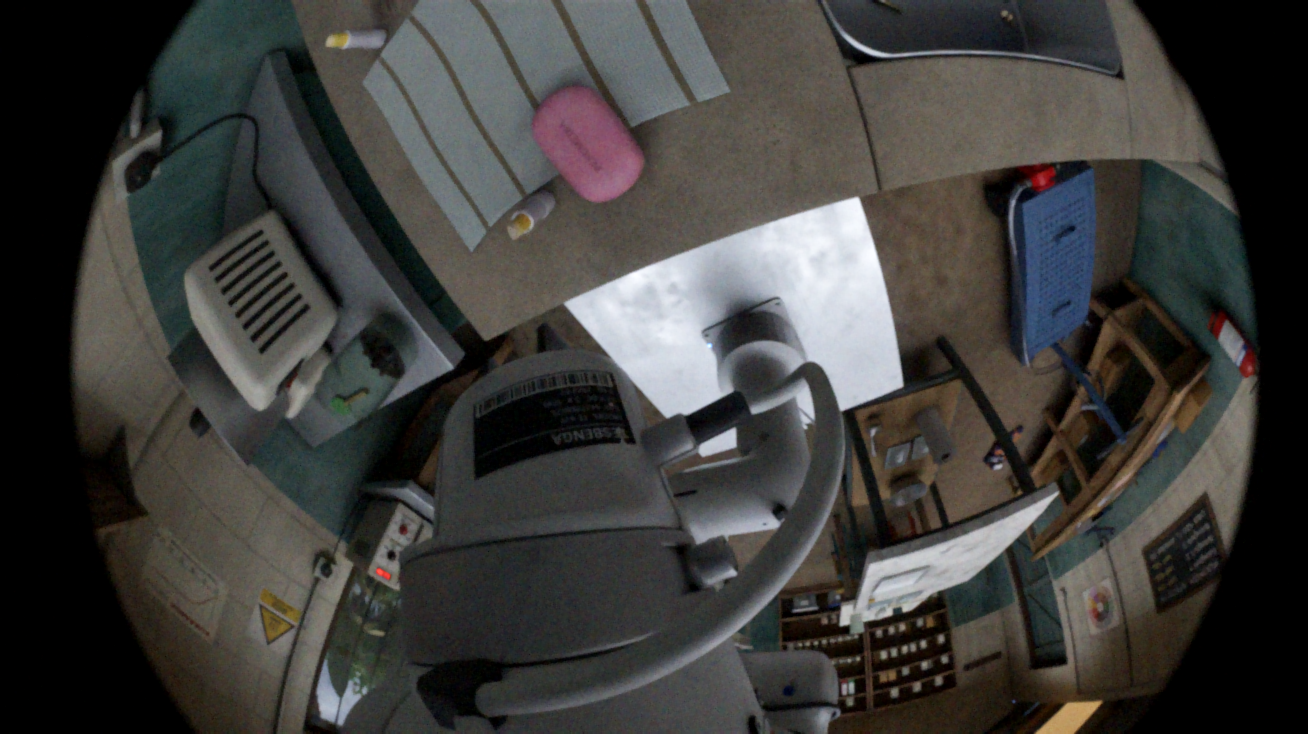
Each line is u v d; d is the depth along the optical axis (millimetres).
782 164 205
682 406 610
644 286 461
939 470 1866
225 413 205
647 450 79
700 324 492
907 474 1503
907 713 1974
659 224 247
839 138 184
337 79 140
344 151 276
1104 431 983
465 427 77
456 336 1518
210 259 130
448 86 171
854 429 1139
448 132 198
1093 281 761
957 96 134
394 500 935
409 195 235
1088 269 622
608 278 282
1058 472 1323
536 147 210
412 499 856
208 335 149
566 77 174
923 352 1274
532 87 179
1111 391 788
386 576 721
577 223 251
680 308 478
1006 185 717
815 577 3557
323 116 227
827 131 182
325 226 270
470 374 1368
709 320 486
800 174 207
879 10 185
